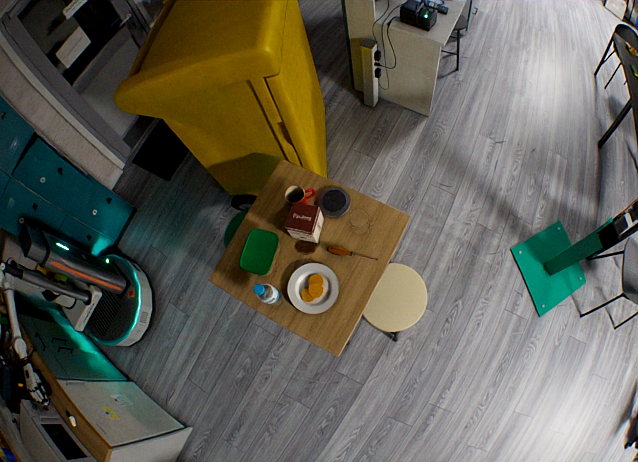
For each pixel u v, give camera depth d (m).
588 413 1.434
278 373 1.882
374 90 2.231
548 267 1.819
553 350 1.673
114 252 2.298
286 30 1.229
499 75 2.398
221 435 1.773
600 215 1.895
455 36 2.599
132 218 2.371
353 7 1.690
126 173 2.534
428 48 1.721
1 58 0.893
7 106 0.925
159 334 2.041
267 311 1.272
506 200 2.046
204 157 1.636
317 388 1.827
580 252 1.429
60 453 0.742
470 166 2.157
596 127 2.131
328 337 1.213
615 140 2.065
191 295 2.106
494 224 2.006
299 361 1.893
